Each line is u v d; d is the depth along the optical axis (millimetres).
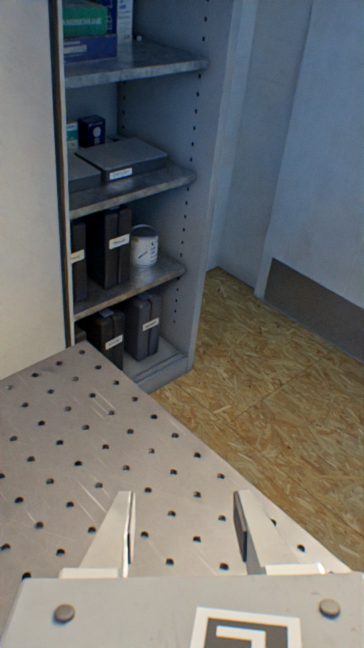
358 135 1943
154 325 2039
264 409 2081
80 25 1337
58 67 1193
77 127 1825
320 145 2072
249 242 2630
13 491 782
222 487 819
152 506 783
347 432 2024
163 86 1690
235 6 1397
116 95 1866
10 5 1024
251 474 1839
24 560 704
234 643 145
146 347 2078
